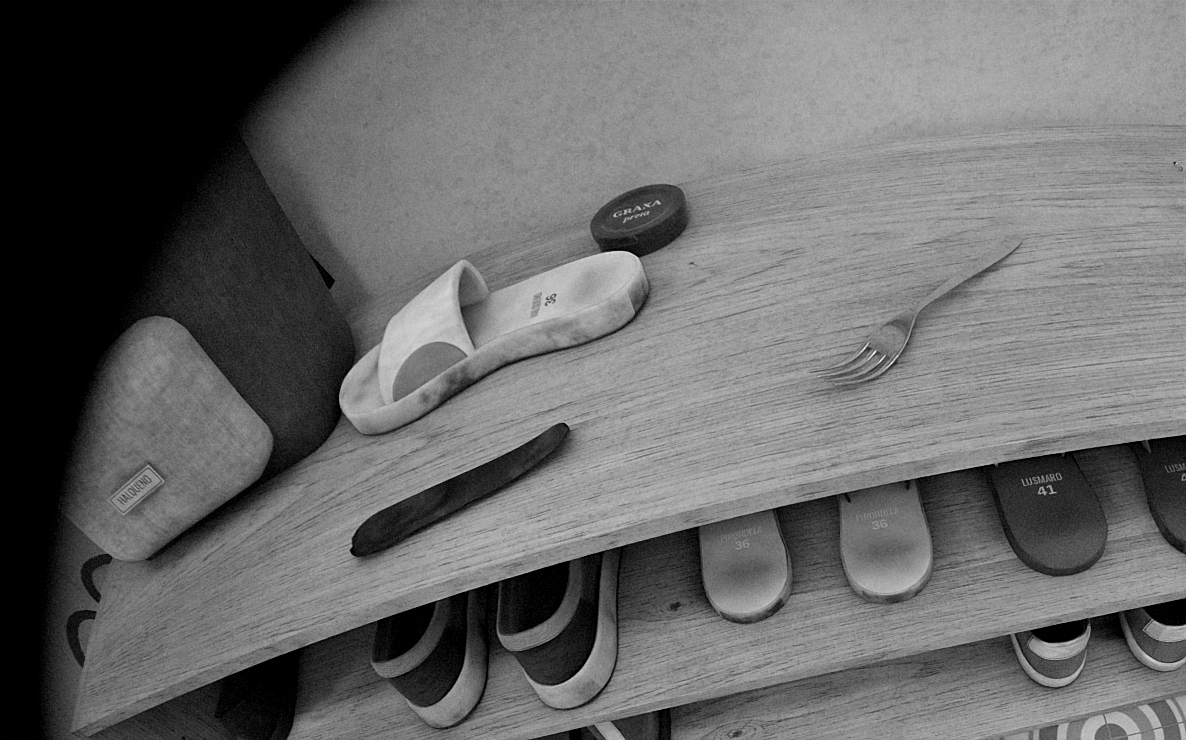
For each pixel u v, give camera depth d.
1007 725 0.837
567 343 0.459
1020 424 0.422
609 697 0.612
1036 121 0.579
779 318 0.464
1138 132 0.565
